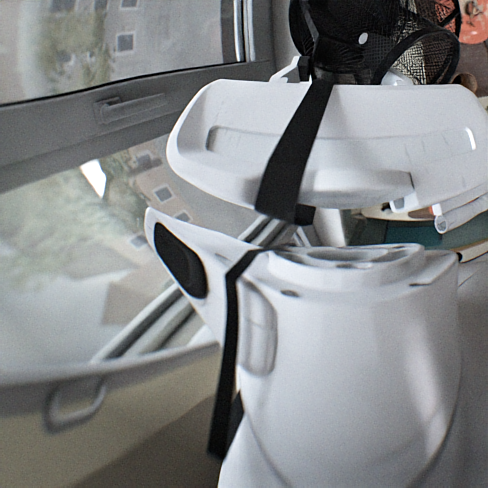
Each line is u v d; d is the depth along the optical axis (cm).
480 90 41.8
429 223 73.8
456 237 49.7
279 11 42.8
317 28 13.1
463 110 8.2
